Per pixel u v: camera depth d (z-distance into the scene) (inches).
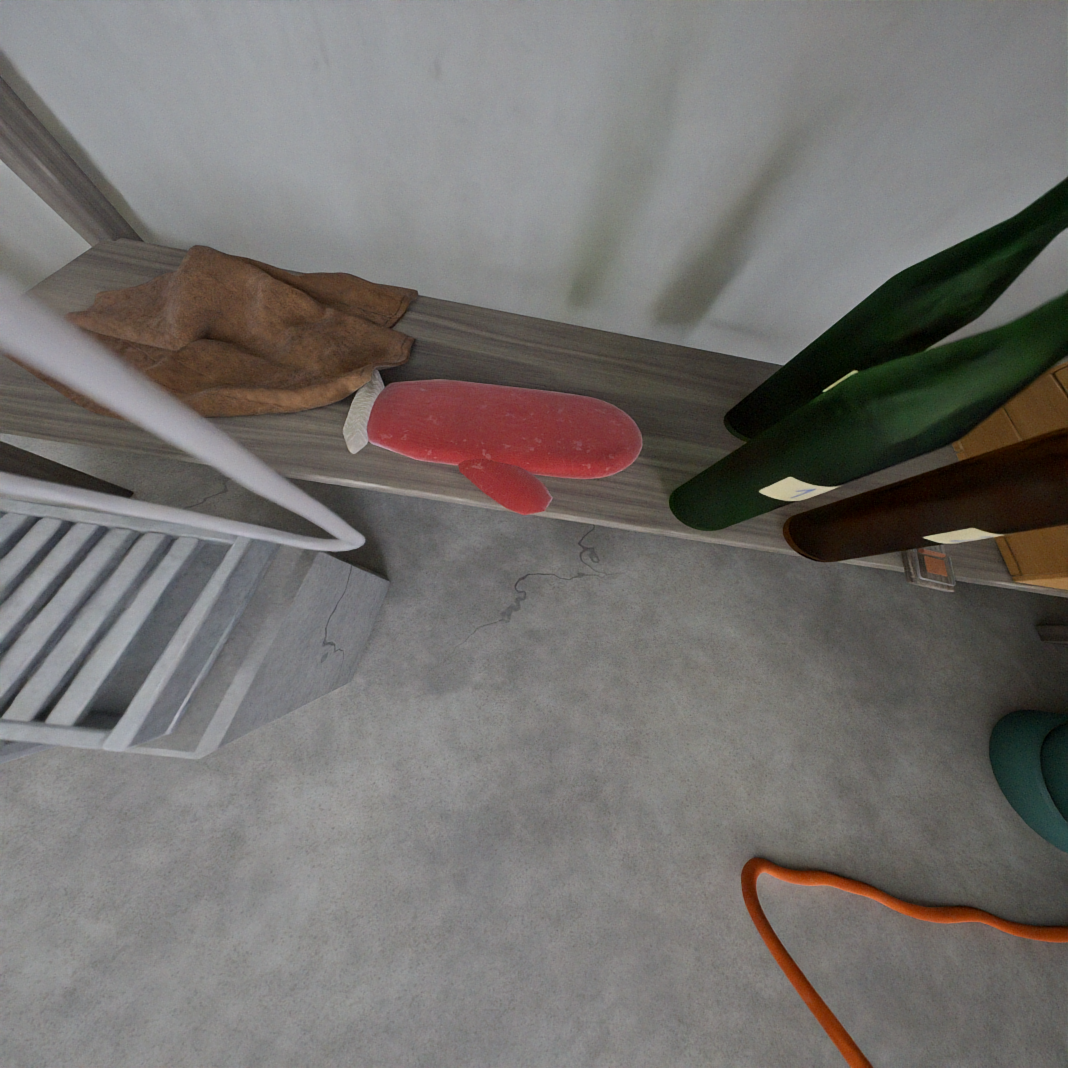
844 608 23.47
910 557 14.23
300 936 13.95
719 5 10.38
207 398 12.52
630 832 16.75
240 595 9.33
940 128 12.14
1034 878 18.05
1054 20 9.92
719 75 11.64
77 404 12.77
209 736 8.48
